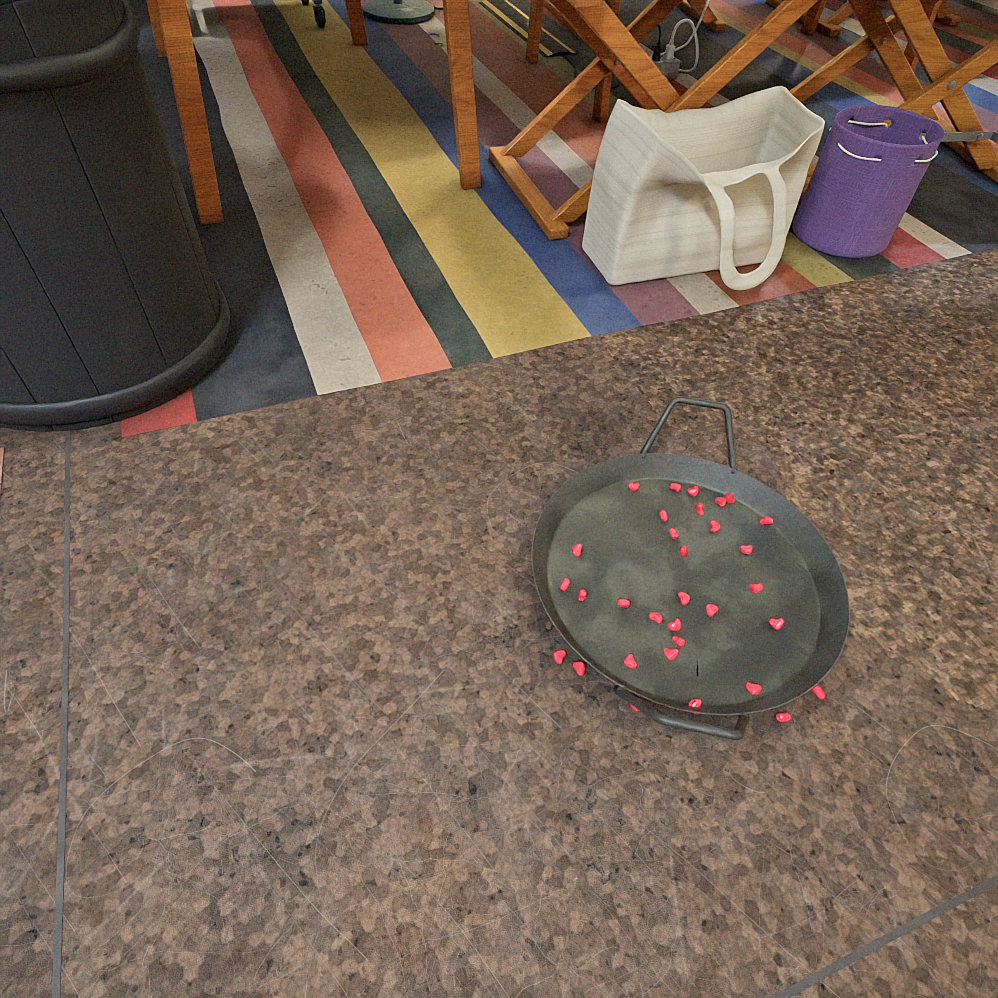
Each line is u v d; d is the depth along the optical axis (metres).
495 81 2.064
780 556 0.926
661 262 1.344
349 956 0.614
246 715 0.752
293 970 0.606
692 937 0.635
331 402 1.094
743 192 1.329
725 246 1.214
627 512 0.966
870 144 1.312
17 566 0.866
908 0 1.431
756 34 1.324
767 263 1.273
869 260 1.459
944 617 0.875
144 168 0.901
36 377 0.950
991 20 2.647
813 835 0.697
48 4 0.733
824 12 2.665
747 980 0.616
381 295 1.299
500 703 0.773
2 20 0.705
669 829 0.694
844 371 1.201
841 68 1.804
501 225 1.496
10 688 0.762
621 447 1.055
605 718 0.767
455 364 1.171
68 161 0.808
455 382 1.141
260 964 0.608
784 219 1.240
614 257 1.309
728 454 0.990
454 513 0.953
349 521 0.936
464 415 1.088
